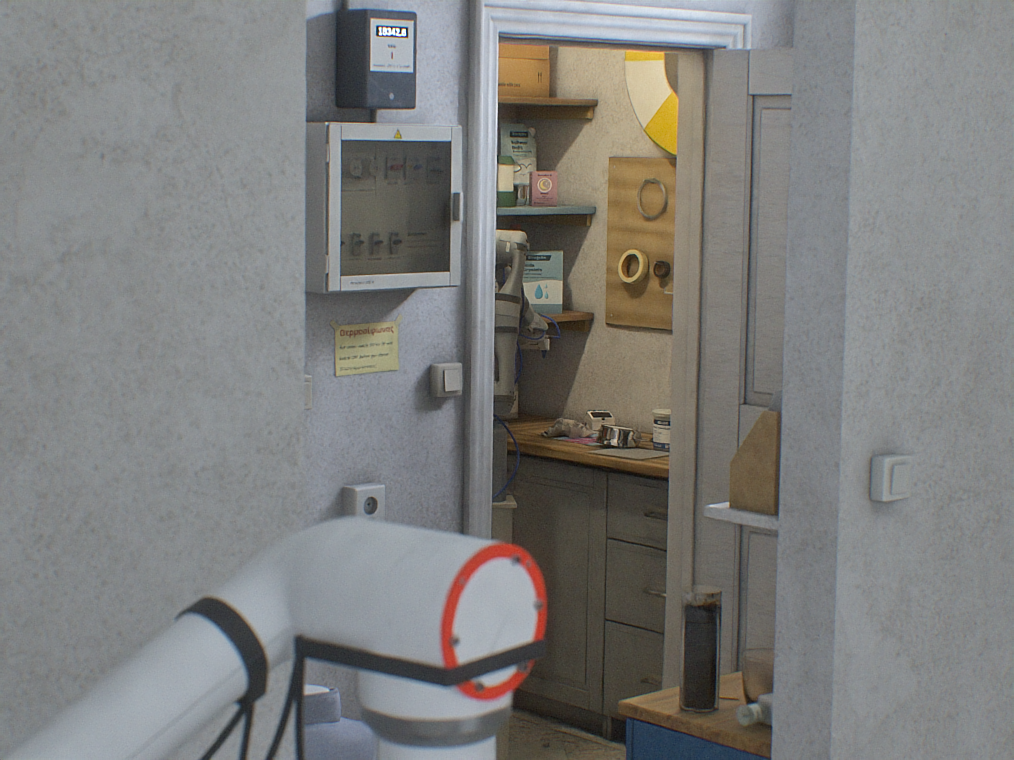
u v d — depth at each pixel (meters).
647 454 6.088
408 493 4.528
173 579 2.419
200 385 2.419
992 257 3.468
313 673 4.397
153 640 1.554
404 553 1.535
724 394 5.095
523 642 1.554
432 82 4.463
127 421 2.356
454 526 4.628
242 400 2.461
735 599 5.128
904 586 3.389
